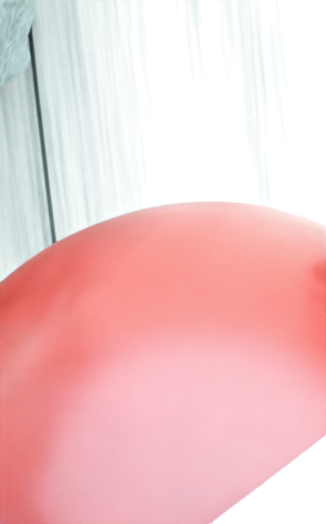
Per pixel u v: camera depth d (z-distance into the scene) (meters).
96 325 0.083
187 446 0.077
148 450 0.077
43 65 0.173
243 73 0.175
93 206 0.178
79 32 0.172
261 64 0.175
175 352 0.080
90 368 0.081
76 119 0.175
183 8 0.173
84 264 0.089
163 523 0.075
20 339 0.085
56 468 0.078
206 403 0.078
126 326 0.082
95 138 0.176
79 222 0.178
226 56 0.175
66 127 0.175
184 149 0.177
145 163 0.177
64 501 0.077
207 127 0.177
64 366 0.081
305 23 0.174
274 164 0.178
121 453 0.077
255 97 0.176
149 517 0.076
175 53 0.174
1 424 0.082
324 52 0.175
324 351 0.081
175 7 0.173
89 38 0.173
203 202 0.097
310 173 0.179
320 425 0.078
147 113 0.176
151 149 0.177
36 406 0.081
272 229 0.091
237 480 0.076
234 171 0.178
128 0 0.172
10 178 0.176
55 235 0.178
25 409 0.081
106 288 0.085
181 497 0.076
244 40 0.174
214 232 0.090
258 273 0.085
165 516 0.075
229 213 0.093
